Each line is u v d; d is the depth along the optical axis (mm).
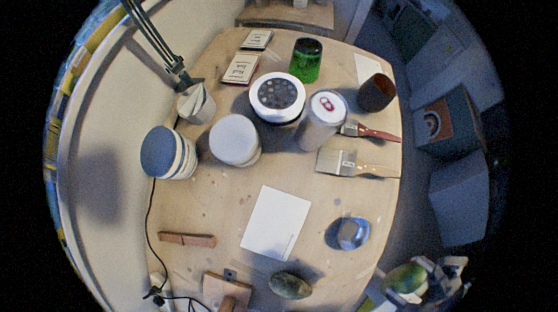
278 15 435
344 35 730
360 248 262
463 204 482
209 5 277
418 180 1016
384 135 279
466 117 411
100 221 121
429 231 893
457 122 531
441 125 729
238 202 287
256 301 236
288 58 354
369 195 286
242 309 214
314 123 170
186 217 279
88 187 103
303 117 193
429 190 897
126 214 216
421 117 999
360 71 348
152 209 280
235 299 218
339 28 686
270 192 290
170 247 262
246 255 265
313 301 234
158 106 297
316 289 243
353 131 294
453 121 582
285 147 307
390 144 307
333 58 356
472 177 383
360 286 237
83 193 85
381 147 306
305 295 206
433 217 923
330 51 363
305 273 255
